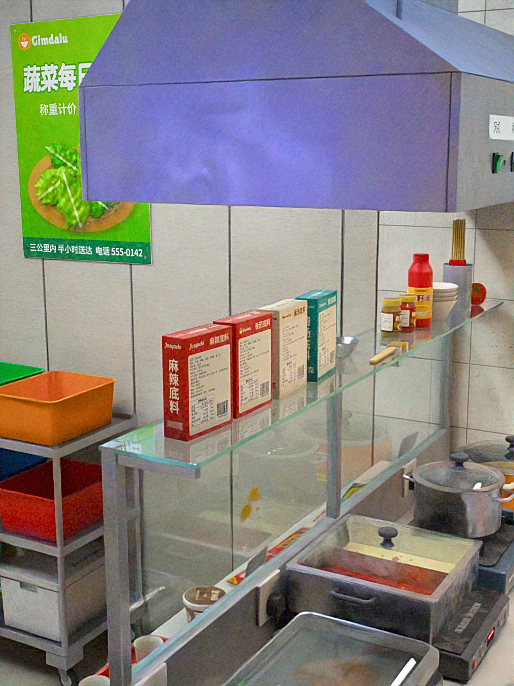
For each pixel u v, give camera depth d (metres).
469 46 1.327
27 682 3.293
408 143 1.113
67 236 3.470
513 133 1.282
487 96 1.163
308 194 1.189
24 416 3.143
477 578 1.995
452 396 2.843
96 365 3.518
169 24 1.246
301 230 2.997
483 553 2.088
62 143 3.405
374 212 2.863
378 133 1.129
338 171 1.163
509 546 2.158
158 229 3.270
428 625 1.745
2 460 3.719
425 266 2.275
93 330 3.495
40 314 3.612
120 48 1.291
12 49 3.444
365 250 2.900
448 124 1.085
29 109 3.454
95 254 3.419
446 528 2.108
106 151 1.333
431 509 2.123
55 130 3.411
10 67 3.472
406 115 1.108
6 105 3.513
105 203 3.356
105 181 1.343
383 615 1.789
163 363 1.426
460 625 1.834
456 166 1.089
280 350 1.648
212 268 3.188
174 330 3.312
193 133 1.257
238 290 3.152
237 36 1.199
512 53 1.607
